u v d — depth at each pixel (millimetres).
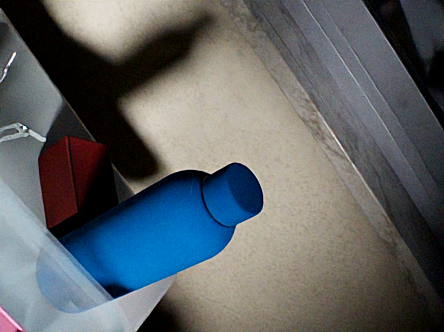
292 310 908
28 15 865
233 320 965
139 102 854
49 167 581
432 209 824
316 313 893
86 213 549
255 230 870
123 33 815
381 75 783
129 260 465
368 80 784
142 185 917
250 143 812
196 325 1004
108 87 864
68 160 561
